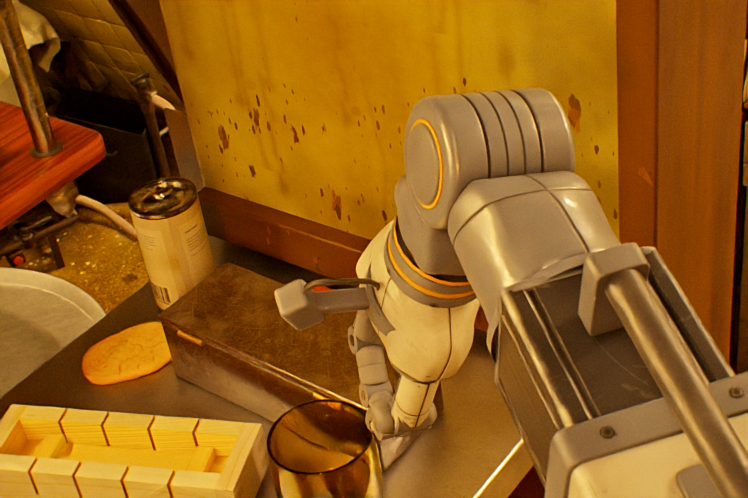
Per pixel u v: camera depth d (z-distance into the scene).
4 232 3.140
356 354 0.772
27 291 1.602
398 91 1.019
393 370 0.980
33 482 0.977
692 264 0.997
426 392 0.724
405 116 1.030
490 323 0.532
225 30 1.106
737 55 0.954
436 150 0.580
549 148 0.584
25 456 0.981
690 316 0.499
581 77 0.902
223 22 1.102
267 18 1.065
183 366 1.095
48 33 2.911
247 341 1.031
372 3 0.984
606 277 0.468
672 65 0.859
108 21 3.007
